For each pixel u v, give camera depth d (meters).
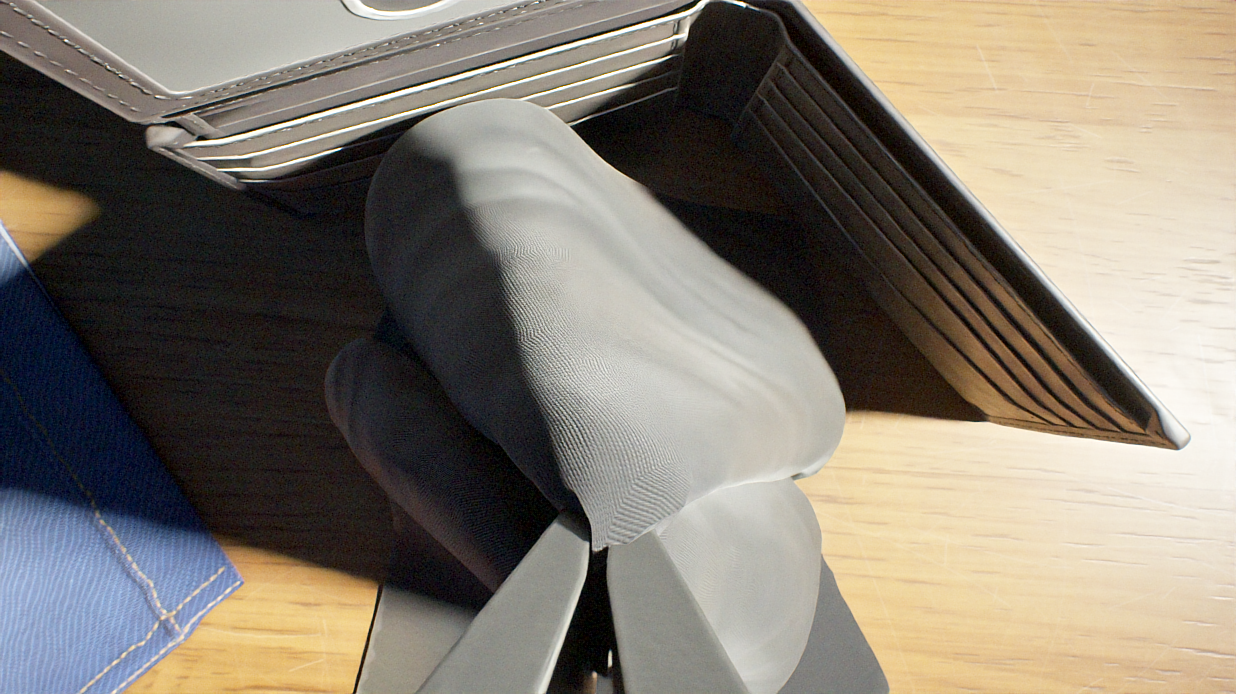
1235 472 0.260
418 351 0.163
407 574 0.257
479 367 0.120
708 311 0.181
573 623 0.081
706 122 0.263
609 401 0.106
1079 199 0.262
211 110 0.170
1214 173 0.262
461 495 0.115
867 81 0.175
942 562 0.260
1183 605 0.259
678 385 0.121
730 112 0.252
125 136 0.263
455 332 0.133
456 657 0.075
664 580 0.083
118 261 0.263
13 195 0.263
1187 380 0.261
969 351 0.219
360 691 0.259
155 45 0.130
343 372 0.170
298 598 0.260
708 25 0.197
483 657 0.074
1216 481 0.260
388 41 0.148
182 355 0.262
